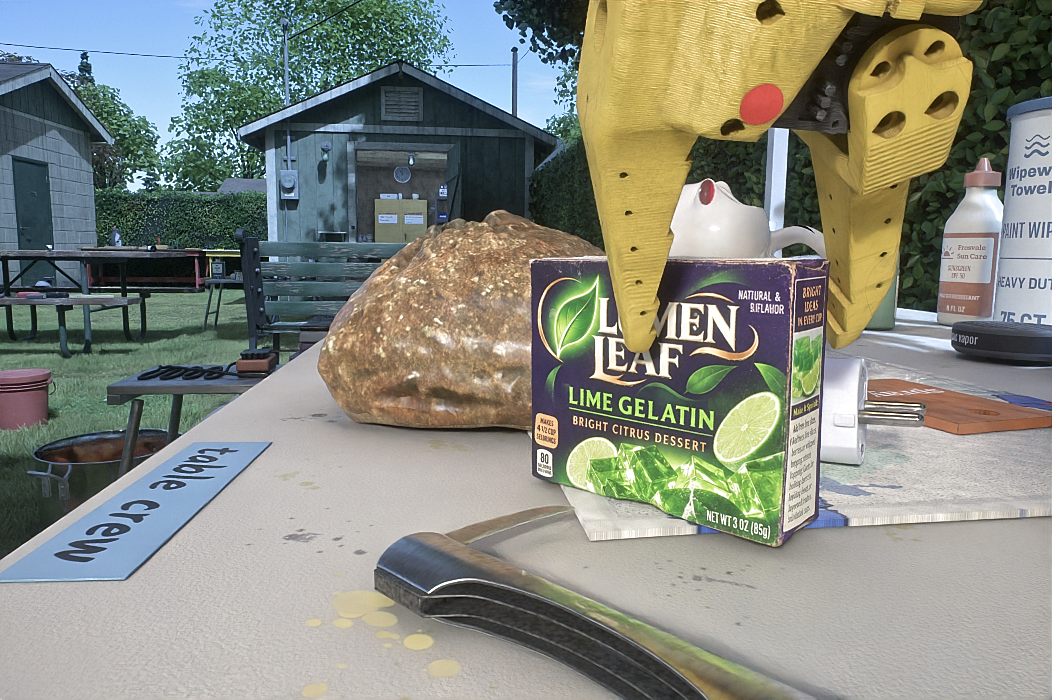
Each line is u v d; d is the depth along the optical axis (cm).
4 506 219.4
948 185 148.0
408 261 33.2
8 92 1023.3
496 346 28.3
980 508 21.6
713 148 275.6
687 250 45.6
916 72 13.1
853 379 24.2
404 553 15.7
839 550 19.1
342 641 14.4
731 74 12.9
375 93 879.3
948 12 12.6
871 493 22.8
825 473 24.8
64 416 329.3
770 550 19.0
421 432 30.7
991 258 74.8
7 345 547.9
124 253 519.1
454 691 12.8
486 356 28.5
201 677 13.1
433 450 28.0
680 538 19.8
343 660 13.7
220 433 30.1
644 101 13.6
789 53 12.6
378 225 1273.1
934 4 12.4
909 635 14.9
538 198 840.8
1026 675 13.5
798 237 46.2
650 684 12.1
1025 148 61.2
